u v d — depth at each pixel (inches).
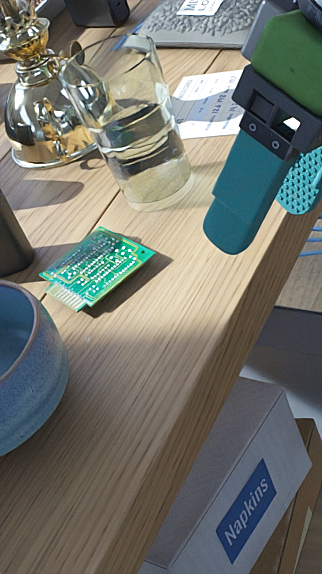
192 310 25.49
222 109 32.68
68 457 22.98
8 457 23.64
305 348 45.43
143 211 29.71
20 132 33.34
